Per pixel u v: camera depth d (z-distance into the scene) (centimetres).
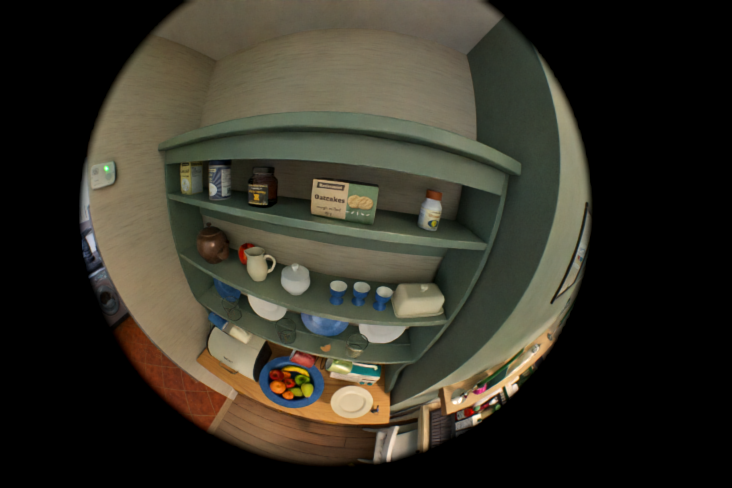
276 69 43.0
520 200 20.2
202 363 40.2
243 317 55.6
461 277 34.5
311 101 44.9
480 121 33.9
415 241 29.8
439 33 24.4
